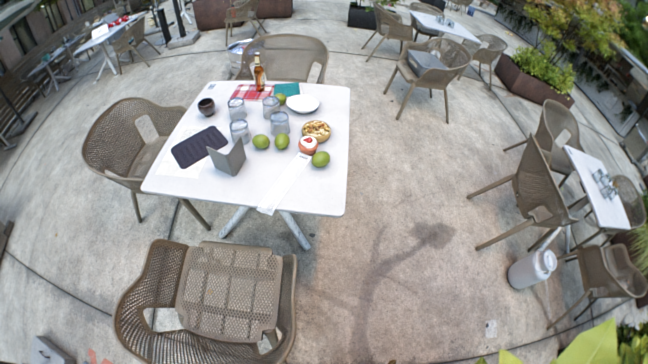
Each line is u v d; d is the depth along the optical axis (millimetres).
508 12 6425
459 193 1792
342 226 1617
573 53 4069
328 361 1148
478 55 2456
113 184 1747
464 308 1295
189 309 894
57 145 2059
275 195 862
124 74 2918
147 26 4549
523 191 1206
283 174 913
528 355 1035
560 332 1079
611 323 53
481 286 1370
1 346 660
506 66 2904
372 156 1963
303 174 916
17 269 1159
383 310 1315
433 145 2076
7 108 2263
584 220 1654
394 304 1334
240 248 1052
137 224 1557
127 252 1431
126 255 1418
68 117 2385
